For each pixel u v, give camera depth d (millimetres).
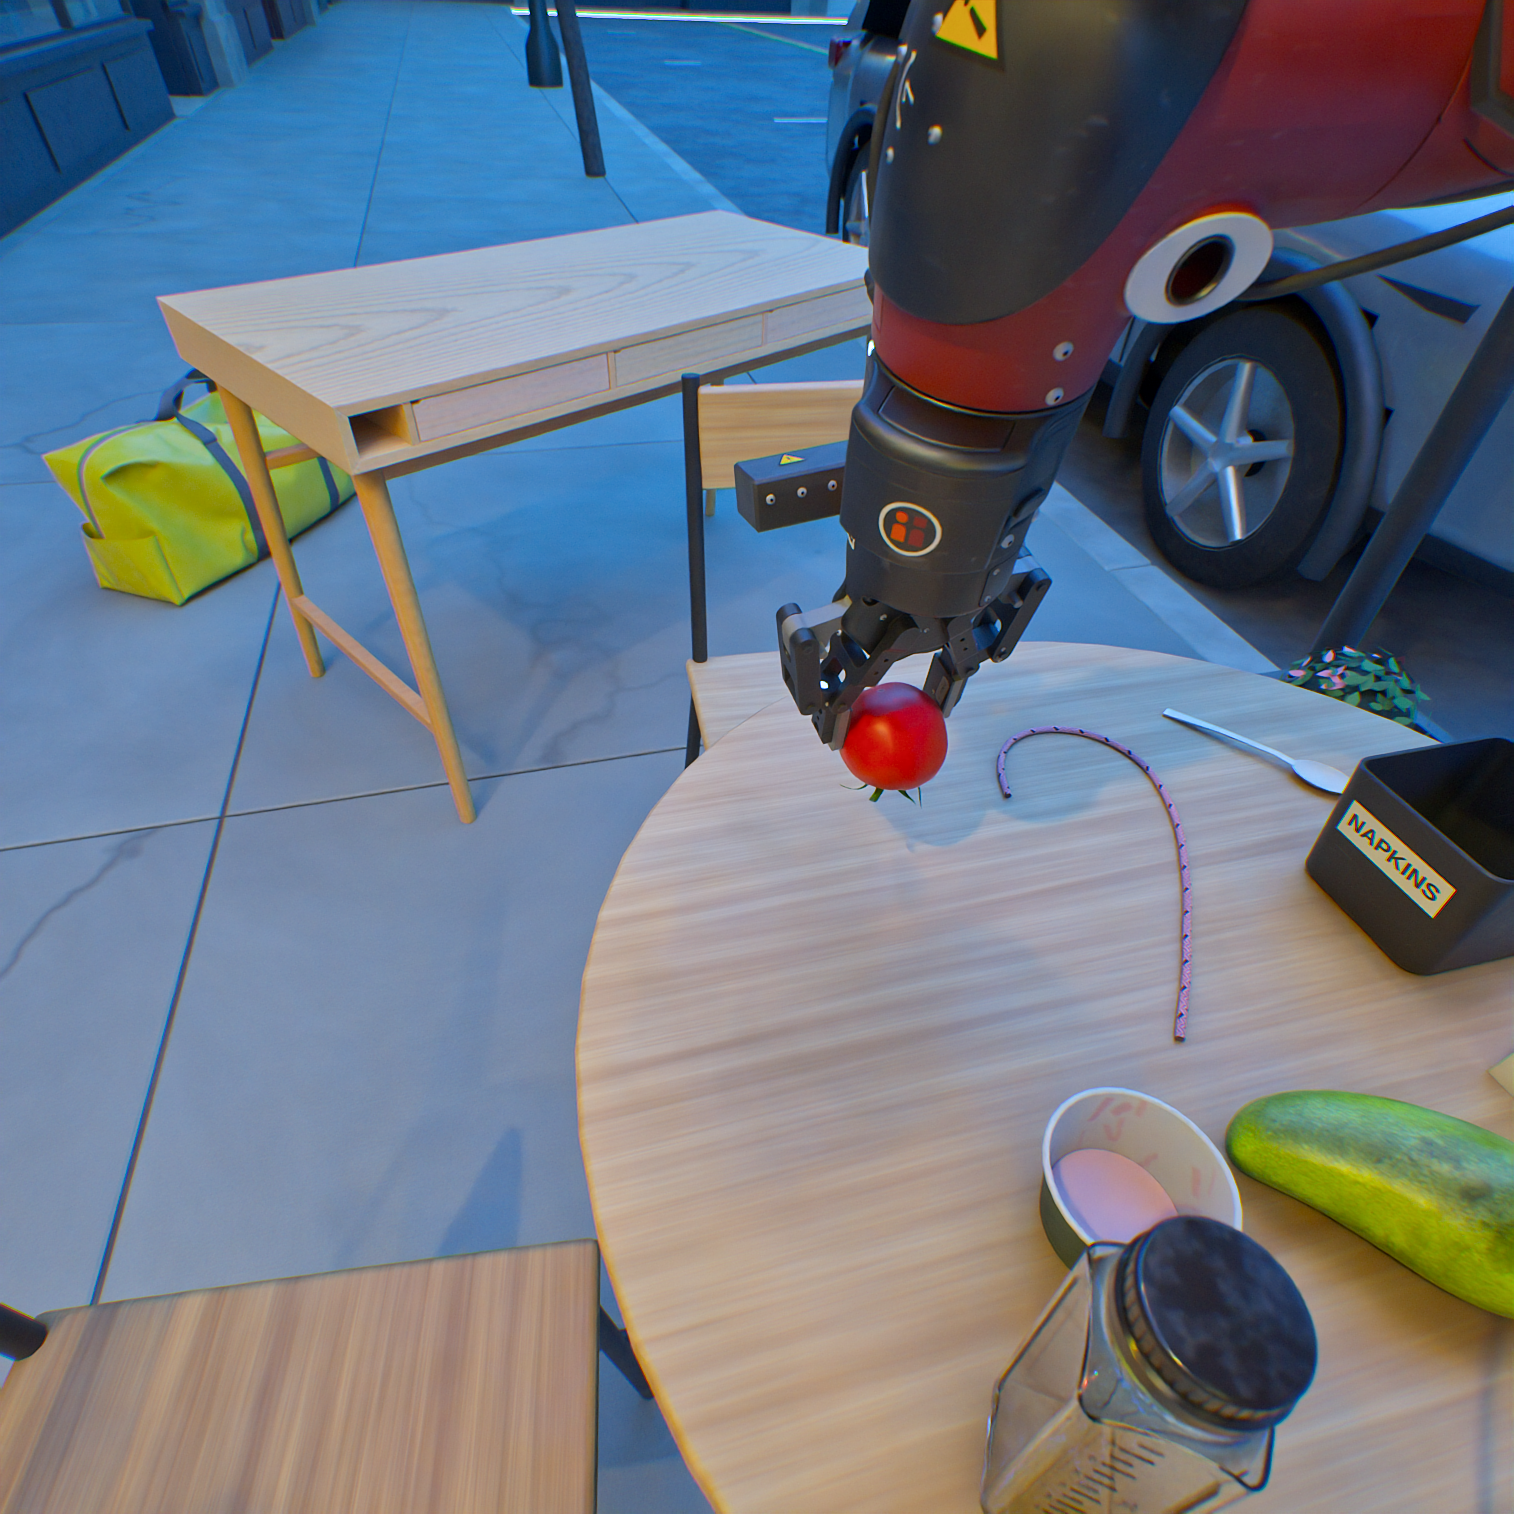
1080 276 257
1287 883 567
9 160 4604
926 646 440
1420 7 234
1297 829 604
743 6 24714
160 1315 617
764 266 1693
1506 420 1731
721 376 1599
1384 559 1279
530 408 1303
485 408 1253
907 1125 440
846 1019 483
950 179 246
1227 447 2360
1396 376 1892
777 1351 367
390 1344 606
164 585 2047
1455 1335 382
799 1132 436
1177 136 229
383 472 1244
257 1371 594
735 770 631
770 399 1021
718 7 24588
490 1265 643
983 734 669
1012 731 673
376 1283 633
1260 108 234
